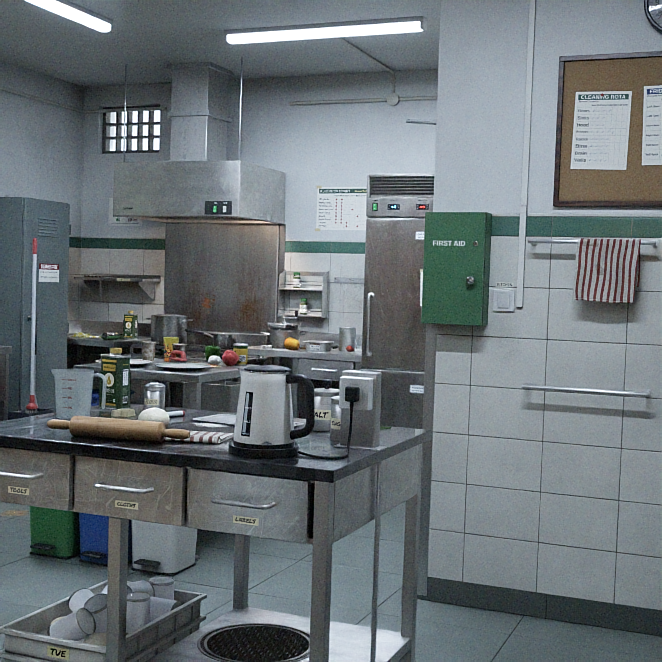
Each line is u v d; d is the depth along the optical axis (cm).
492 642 377.9
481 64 410.1
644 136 386.0
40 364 674.4
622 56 387.4
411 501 309.9
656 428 388.5
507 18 405.5
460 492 418.6
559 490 403.2
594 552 398.9
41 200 667.2
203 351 683.4
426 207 605.9
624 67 388.1
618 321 392.5
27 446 272.2
